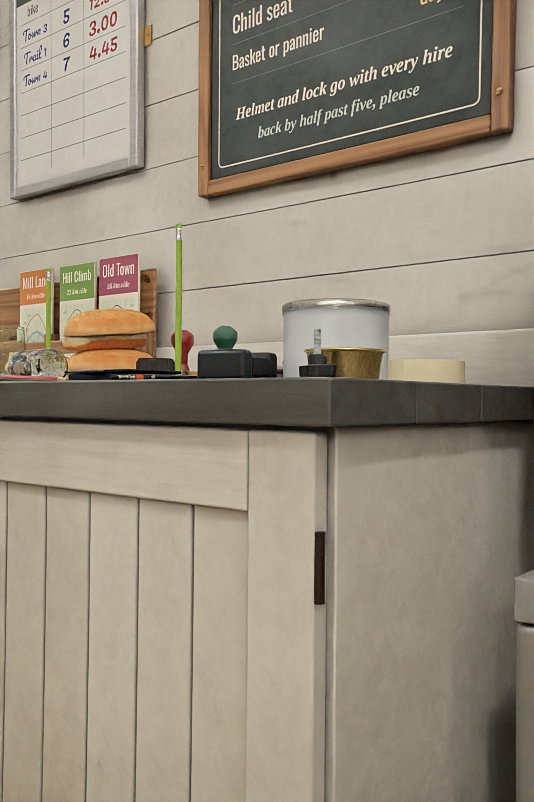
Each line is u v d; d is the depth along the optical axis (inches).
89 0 56.95
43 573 30.35
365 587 23.55
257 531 23.21
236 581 24.10
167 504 26.03
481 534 29.59
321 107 44.19
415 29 40.51
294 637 22.34
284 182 46.48
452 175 39.72
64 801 29.40
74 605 29.11
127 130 54.40
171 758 25.85
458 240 39.50
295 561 22.32
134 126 53.67
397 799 25.05
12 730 31.54
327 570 22.54
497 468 30.62
